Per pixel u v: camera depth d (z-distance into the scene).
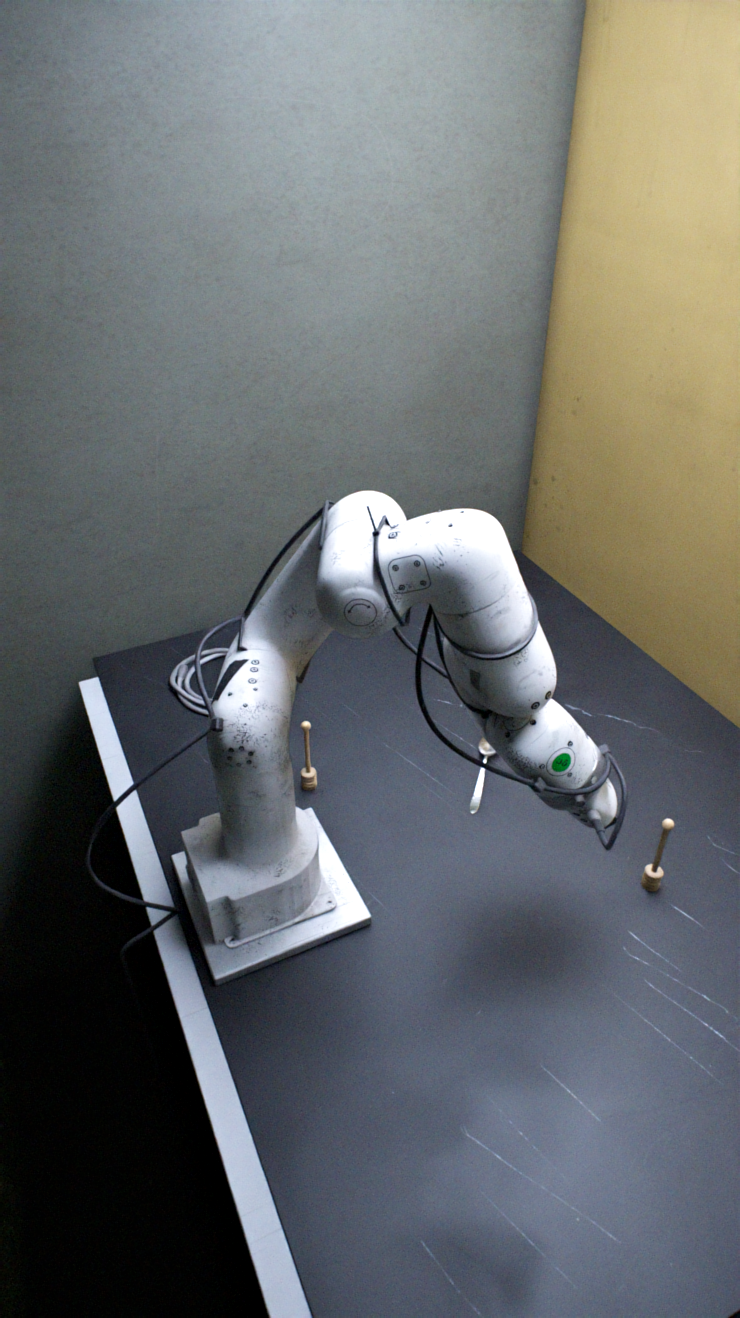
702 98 1.030
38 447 1.169
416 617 1.418
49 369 1.120
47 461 1.185
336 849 1.016
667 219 1.128
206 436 1.266
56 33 0.933
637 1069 0.797
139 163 1.035
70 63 0.953
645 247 1.177
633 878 0.977
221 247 1.129
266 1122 0.761
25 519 1.217
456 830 1.039
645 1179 0.721
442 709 1.225
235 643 0.864
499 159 1.225
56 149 0.991
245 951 0.888
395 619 0.687
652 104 1.101
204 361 1.203
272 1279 0.668
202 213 1.096
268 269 1.171
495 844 1.020
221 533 1.368
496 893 0.962
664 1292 0.656
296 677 0.863
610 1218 0.698
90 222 1.047
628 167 1.167
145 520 1.298
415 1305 0.651
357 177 1.154
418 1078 0.792
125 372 1.164
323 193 1.147
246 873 0.876
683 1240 0.684
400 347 1.323
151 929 0.907
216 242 1.122
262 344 1.225
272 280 1.181
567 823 1.046
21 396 1.124
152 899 0.963
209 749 0.797
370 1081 0.790
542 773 0.775
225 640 1.369
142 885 0.979
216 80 1.022
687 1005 0.849
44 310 1.079
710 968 0.883
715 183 1.045
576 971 0.881
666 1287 0.659
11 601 1.277
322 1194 0.714
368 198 1.176
